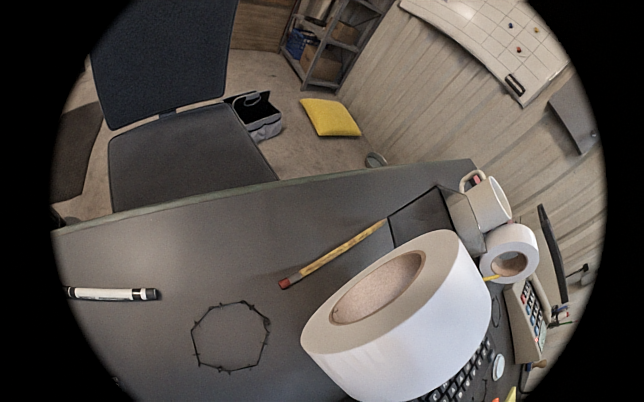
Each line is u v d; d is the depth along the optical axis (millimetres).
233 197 164
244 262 142
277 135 1246
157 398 54
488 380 165
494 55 653
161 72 339
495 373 170
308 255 169
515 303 250
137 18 171
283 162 1157
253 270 143
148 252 108
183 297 108
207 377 84
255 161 521
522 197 747
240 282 133
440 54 939
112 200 292
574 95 317
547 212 619
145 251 107
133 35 197
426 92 1120
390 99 1378
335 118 1401
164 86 378
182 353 86
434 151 1209
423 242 125
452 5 696
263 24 1515
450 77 962
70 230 69
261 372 104
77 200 451
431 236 123
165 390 62
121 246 97
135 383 50
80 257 68
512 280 240
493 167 890
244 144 530
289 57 1719
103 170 597
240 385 91
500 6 456
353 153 1489
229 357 100
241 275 136
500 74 672
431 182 331
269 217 171
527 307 233
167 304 99
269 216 171
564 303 304
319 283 160
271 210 175
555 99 422
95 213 505
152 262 107
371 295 145
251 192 175
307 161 1243
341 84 1757
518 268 232
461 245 83
